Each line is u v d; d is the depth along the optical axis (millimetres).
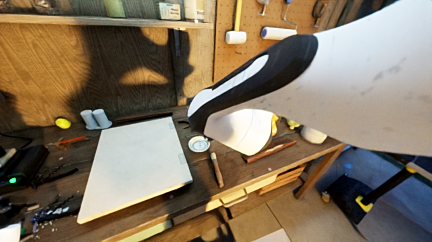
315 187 1476
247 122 268
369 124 94
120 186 434
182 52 785
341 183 1399
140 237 505
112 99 779
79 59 635
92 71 677
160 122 697
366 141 108
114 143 572
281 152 664
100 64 674
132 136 609
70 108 726
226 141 282
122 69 720
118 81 742
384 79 81
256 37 878
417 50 72
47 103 678
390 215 1293
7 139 643
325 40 109
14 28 519
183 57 801
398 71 77
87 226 401
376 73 83
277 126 826
